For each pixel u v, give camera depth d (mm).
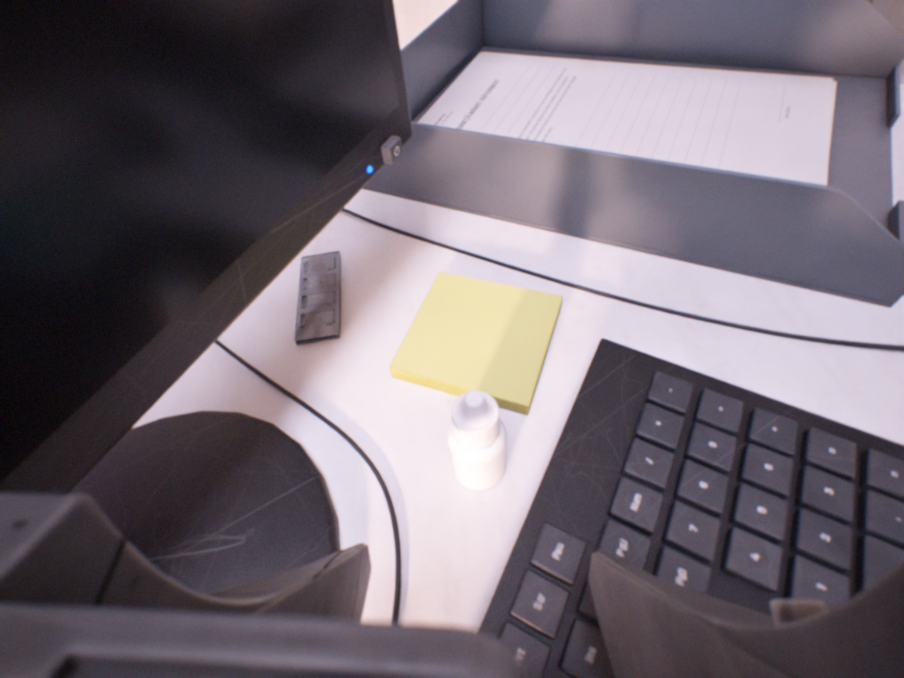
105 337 138
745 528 184
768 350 249
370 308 301
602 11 436
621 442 209
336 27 176
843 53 381
